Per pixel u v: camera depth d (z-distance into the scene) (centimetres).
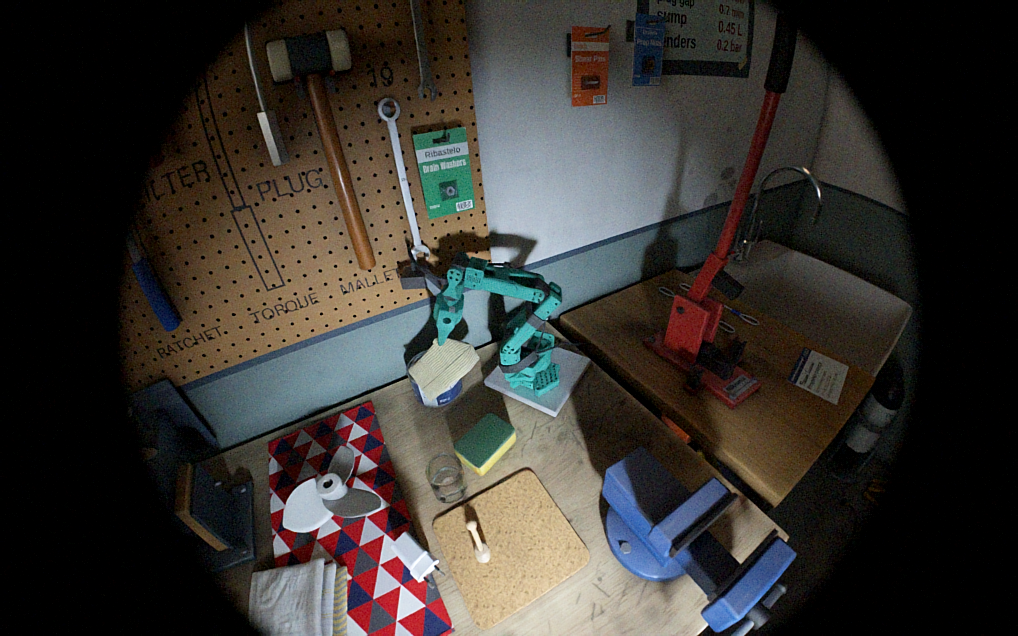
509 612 41.0
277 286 53.6
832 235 134.1
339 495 51.2
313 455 61.3
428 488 55.9
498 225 72.0
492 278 55.4
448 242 65.6
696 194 100.2
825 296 119.4
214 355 53.0
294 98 43.0
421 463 59.7
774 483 51.8
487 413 63.9
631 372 74.4
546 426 64.6
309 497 51.2
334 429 66.0
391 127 49.8
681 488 44.0
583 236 85.5
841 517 120.6
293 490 55.6
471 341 83.4
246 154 43.1
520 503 52.9
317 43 37.3
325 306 59.5
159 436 45.8
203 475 46.7
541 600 42.2
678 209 99.2
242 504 52.2
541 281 58.1
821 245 139.7
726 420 62.7
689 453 58.0
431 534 49.8
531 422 65.5
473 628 39.8
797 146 118.4
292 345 61.7
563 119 67.6
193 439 55.2
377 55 45.5
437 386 64.9
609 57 65.5
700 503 38.7
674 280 103.7
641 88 72.8
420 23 44.4
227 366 54.9
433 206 56.9
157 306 42.5
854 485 130.4
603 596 42.0
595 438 61.8
